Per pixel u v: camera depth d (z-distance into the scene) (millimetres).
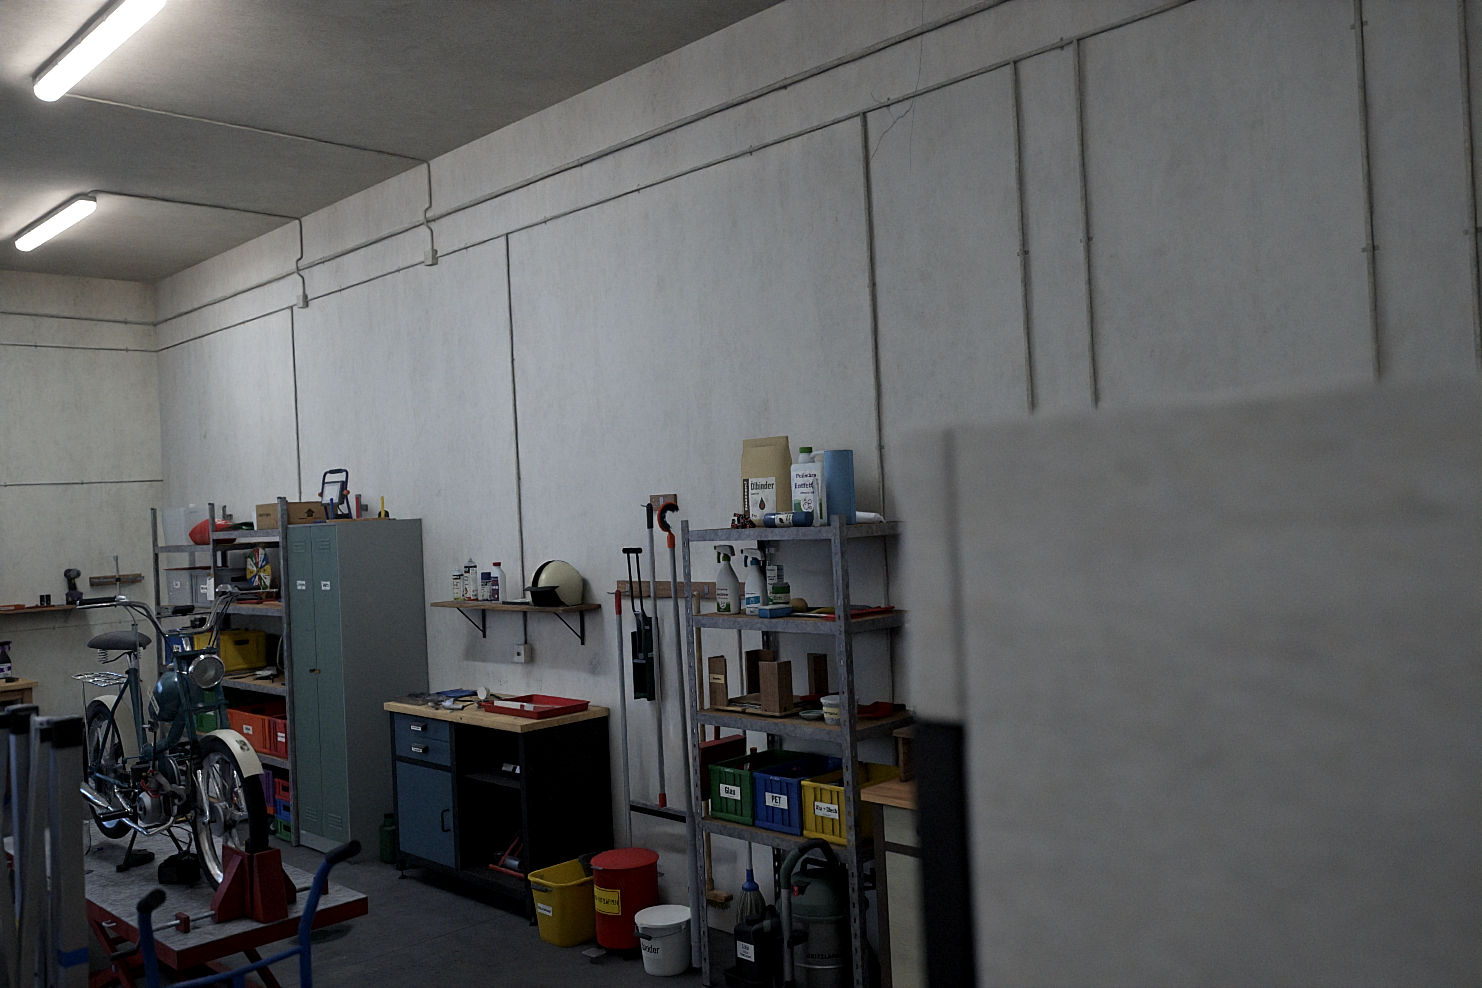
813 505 4208
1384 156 3240
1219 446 724
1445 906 646
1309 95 3370
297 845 6817
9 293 8827
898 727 4199
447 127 6073
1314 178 3366
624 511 5519
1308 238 3380
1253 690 714
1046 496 807
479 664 6398
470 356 6385
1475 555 631
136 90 5378
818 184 4645
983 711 847
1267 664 708
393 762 6114
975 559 848
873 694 4517
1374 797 669
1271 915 710
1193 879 743
